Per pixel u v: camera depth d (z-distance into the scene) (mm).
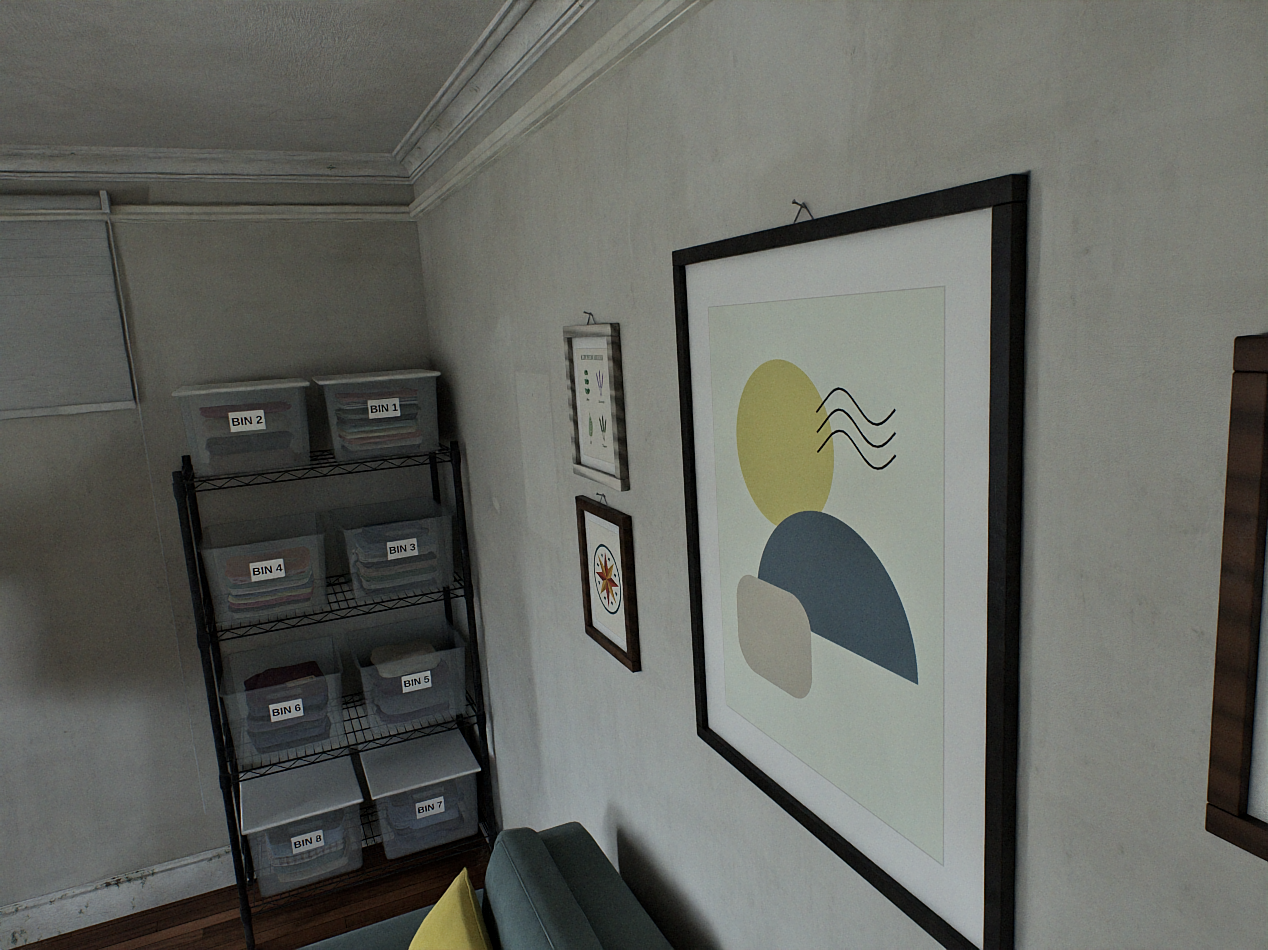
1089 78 627
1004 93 696
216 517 2795
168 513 2735
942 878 875
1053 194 667
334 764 2919
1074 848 728
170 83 1932
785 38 949
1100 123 624
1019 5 673
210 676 2449
